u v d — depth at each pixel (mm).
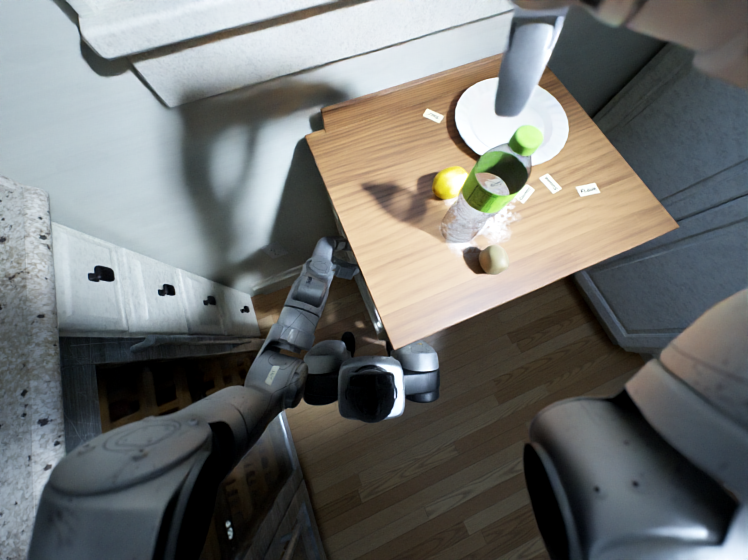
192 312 704
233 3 272
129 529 100
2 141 336
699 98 633
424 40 428
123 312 498
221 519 600
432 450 1083
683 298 814
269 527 666
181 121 397
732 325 89
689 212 725
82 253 459
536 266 409
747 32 67
